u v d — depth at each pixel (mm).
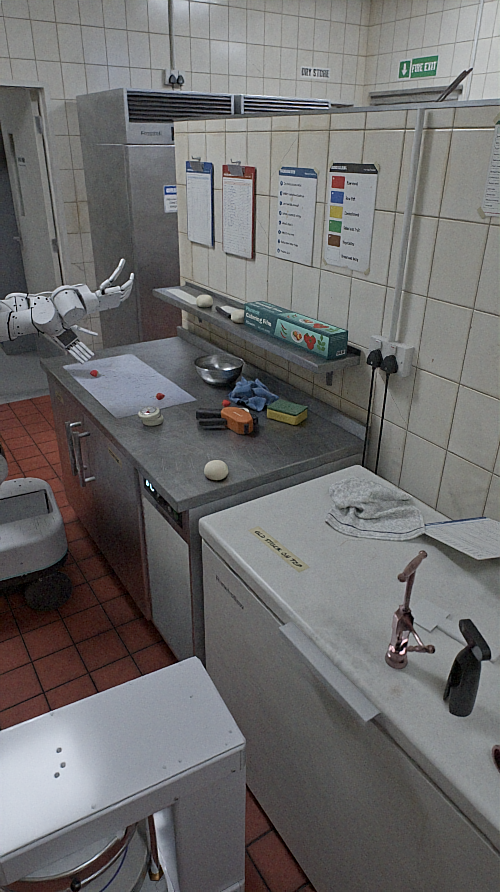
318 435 1933
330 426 1996
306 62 4524
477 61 4003
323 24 4477
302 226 1958
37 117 3833
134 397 2202
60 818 1061
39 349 5184
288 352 1905
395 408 1800
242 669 1519
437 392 1644
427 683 1058
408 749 979
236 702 1613
